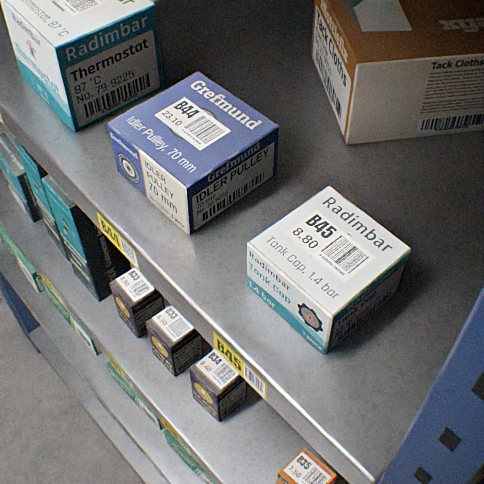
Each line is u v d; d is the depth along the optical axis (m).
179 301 0.444
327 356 0.397
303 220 0.409
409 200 0.478
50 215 0.834
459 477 0.262
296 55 0.601
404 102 0.491
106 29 0.497
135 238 0.465
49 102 0.558
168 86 0.578
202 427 0.730
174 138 0.458
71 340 1.236
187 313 0.444
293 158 0.512
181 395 0.758
